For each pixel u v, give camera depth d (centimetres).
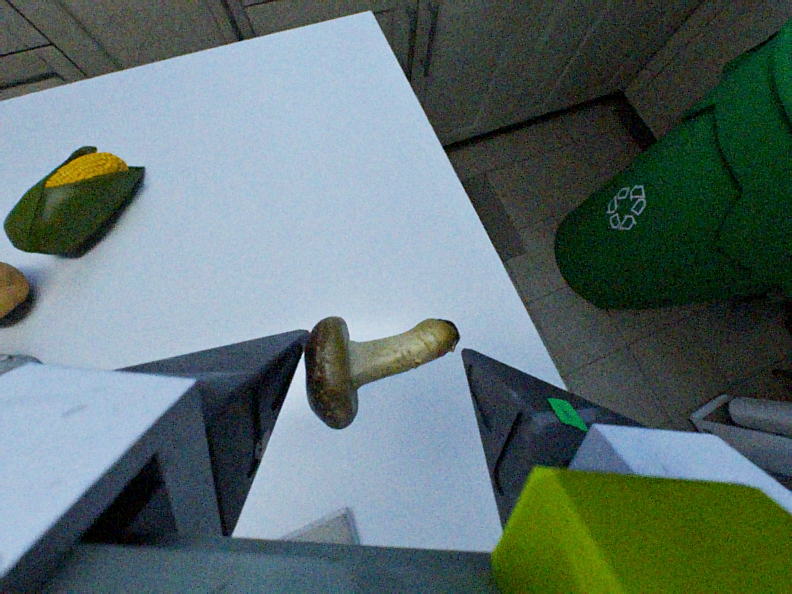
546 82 106.7
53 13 44.7
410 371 30.7
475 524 27.5
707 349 115.9
